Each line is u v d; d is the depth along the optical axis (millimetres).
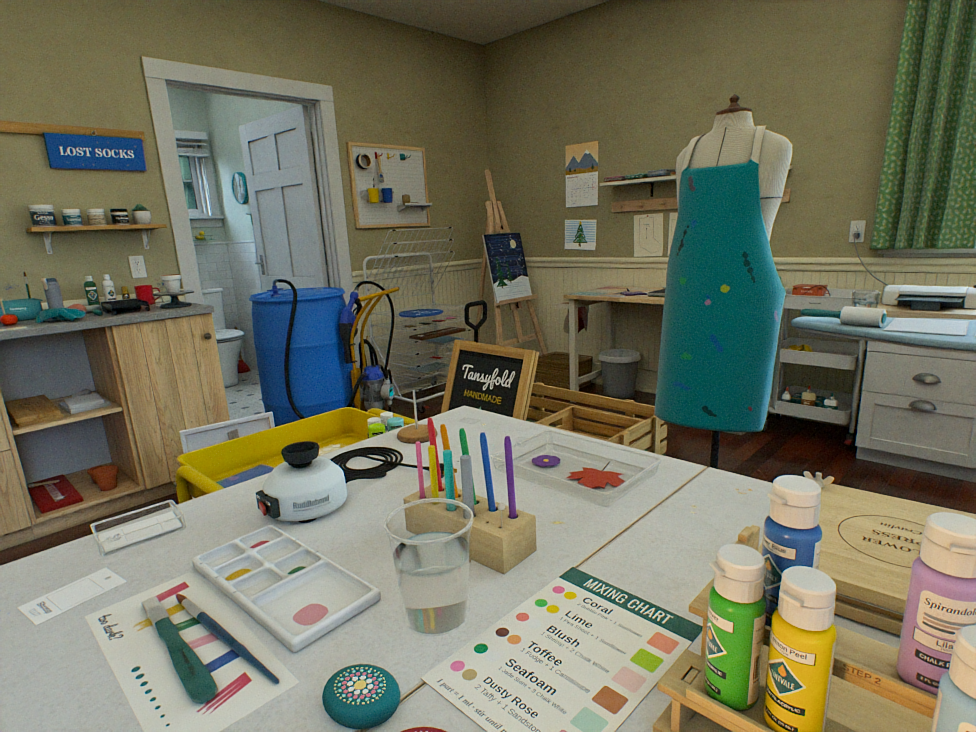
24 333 2263
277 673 464
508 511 623
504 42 4364
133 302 2743
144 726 419
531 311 4528
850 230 3078
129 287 2995
